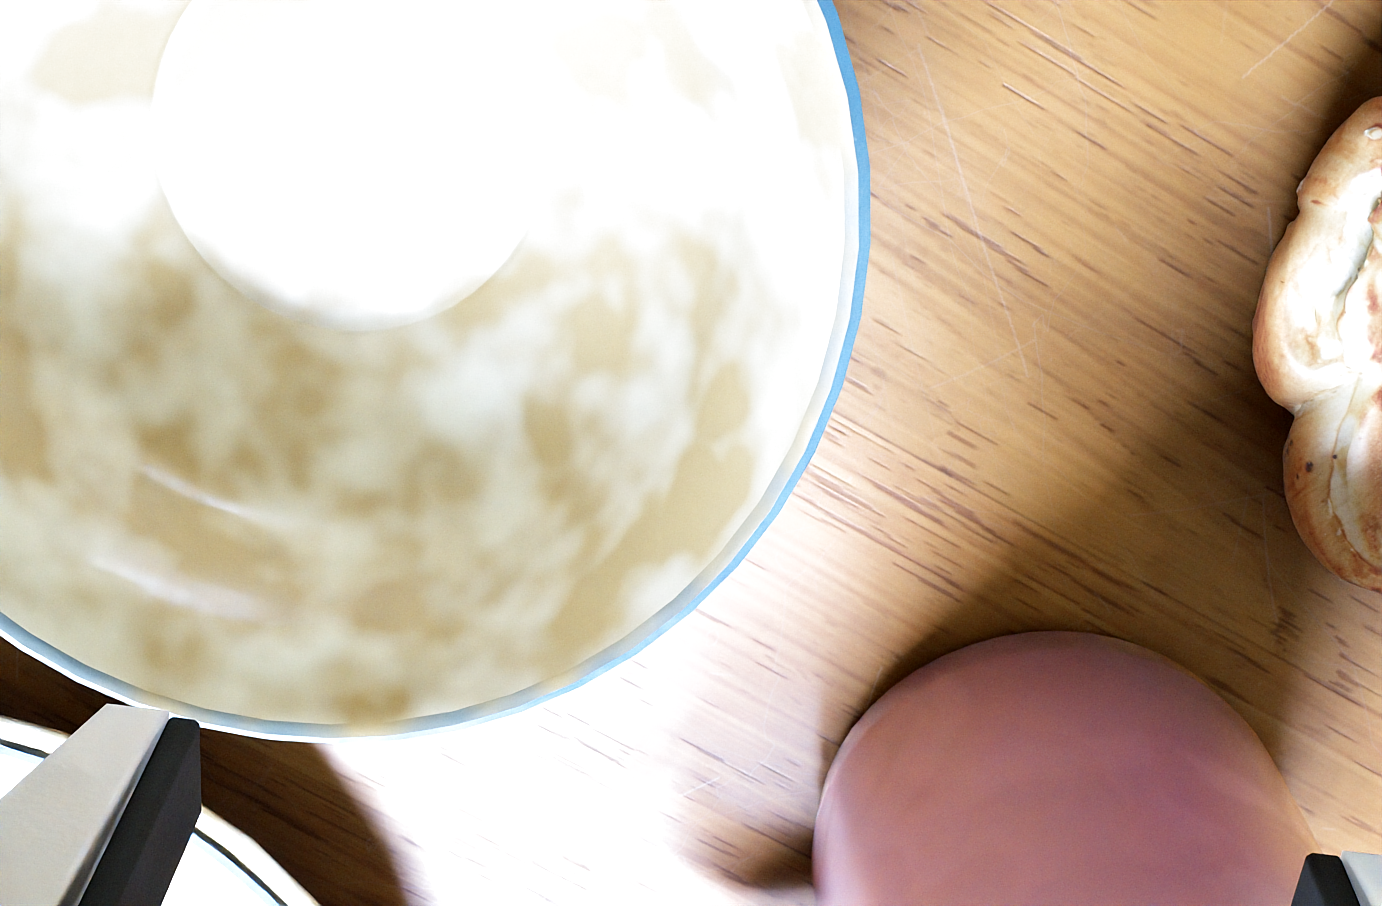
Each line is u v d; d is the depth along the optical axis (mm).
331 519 312
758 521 265
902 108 301
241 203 310
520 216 307
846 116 240
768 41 251
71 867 104
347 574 305
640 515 285
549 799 362
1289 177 301
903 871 298
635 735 354
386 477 313
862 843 316
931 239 310
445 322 315
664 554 278
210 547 306
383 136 304
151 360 312
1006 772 299
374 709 287
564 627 284
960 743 312
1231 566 330
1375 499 293
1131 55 295
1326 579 330
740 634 344
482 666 286
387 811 366
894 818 310
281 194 309
